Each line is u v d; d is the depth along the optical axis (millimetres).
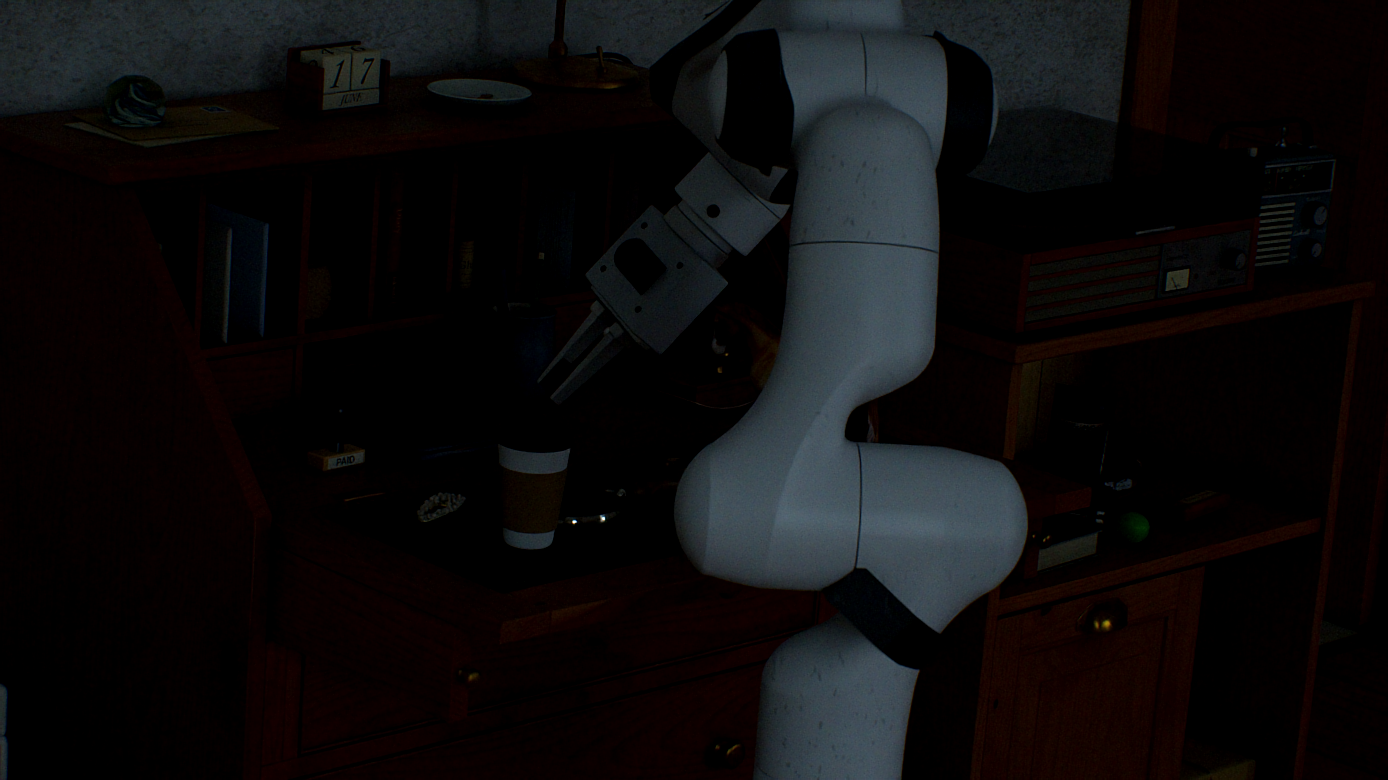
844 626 2710
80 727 3507
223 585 3307
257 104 3656
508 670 3526
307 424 3584
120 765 3465
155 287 3326
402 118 3641
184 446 3324
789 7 2861
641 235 3312
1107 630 4224
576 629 3577
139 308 3348
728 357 3758
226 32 3713
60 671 3519
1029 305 4023
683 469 3446
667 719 3699
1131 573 4278
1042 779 4249
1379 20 5462
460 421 3571
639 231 3316
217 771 3351
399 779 3461
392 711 3434
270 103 3666
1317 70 5550
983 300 4041
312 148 3493
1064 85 4643
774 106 2735
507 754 3553
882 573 2659
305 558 3252
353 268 3672
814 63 2758
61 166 3390
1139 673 4331
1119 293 4125
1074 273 4061
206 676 3344
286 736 3347
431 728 3471
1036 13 4573
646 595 3178
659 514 3385
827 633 2714
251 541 3268
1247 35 5629
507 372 3712
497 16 3959
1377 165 5500
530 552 3249
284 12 3758
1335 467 4505
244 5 3720
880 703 2689
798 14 2850
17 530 3543
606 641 3611
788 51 2765
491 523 3321
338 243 3684
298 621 3268
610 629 3610
